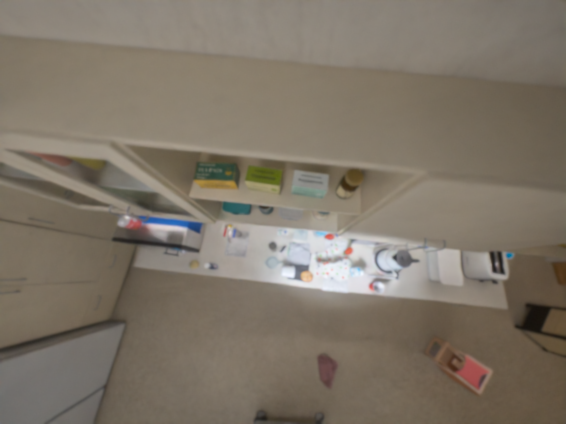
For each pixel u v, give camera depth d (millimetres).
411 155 397
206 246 1506
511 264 2390
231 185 687
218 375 1997
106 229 1910
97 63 463
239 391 1958
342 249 1511
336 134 410
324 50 446
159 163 538
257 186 677
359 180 596
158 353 2047
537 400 1974
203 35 443
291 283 1432
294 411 1916
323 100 439
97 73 453
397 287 1435
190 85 446
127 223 1145
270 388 1970
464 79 466
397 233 811
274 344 2089
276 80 455
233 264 1467
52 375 1446
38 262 1410
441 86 457
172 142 398
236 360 2039
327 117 424
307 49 447
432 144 406
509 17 360
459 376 1759
